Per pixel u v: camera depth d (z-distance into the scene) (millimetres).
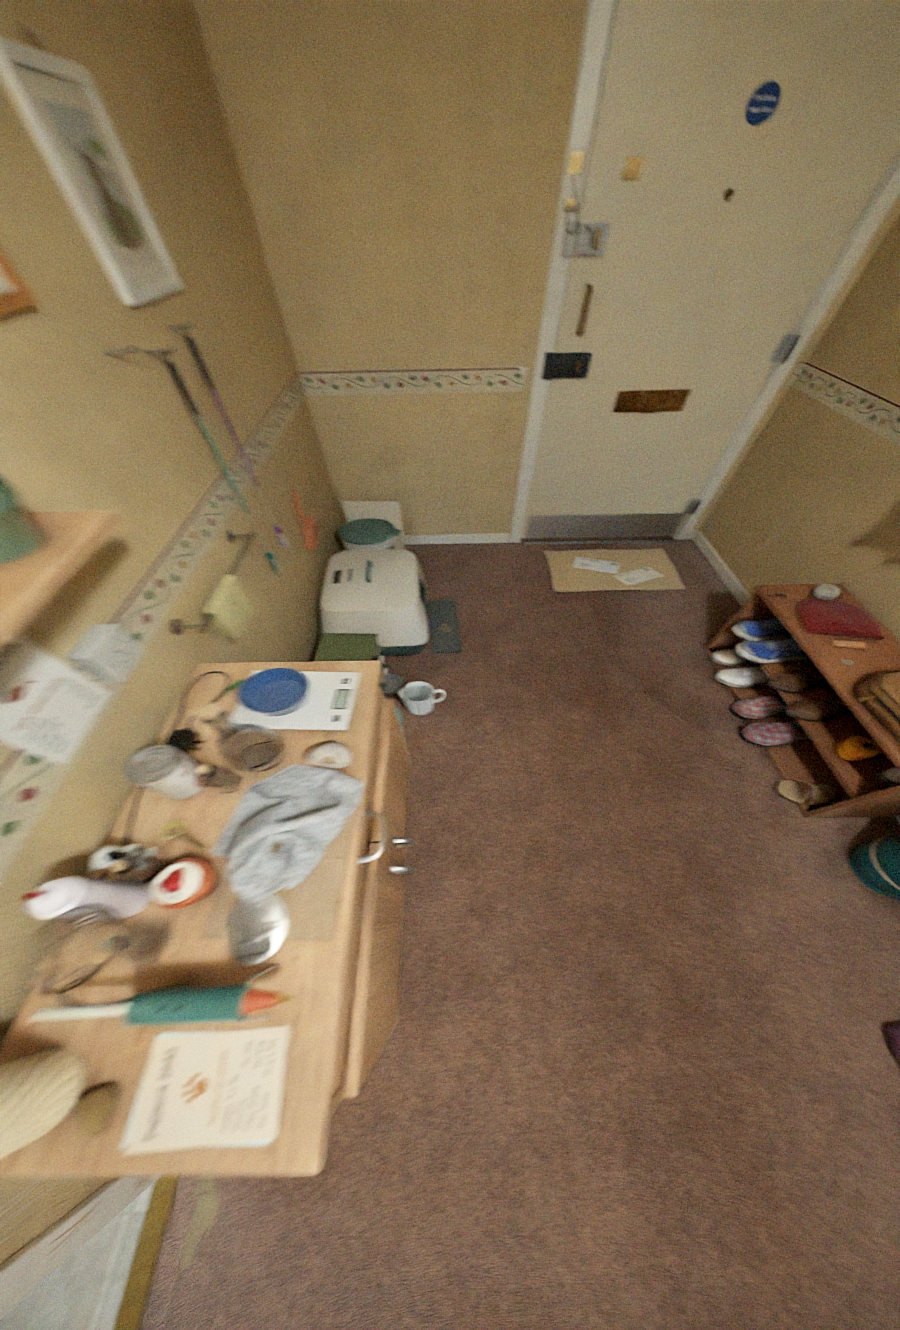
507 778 1512
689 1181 895
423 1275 823
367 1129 952
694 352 1679
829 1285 808
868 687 1175
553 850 1345
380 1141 939
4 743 549
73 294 671
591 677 1816
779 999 1092
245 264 1272
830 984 1110
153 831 687
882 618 1437
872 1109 960
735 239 1397
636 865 1312
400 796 1200
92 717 661
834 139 1218
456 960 1158
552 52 1090
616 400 1824
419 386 1776
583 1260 831
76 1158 455
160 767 657
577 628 2018
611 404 1848
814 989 1104
